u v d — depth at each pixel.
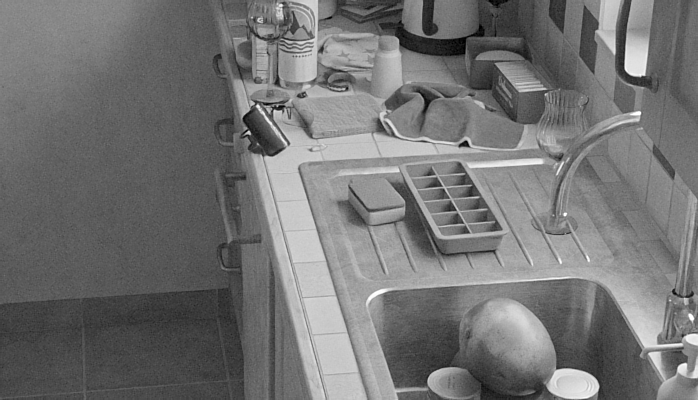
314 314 2.227
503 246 2.421
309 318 2.217
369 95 2.873
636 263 2.372
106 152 3.647
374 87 2.894
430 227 2.399
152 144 3.658
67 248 3.748
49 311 3.810
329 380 2.082
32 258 3.744
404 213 2.480
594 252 2.412
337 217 2.479
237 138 2.971
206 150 3.689
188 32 3.543
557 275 2.335
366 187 2.512
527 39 3.153
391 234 2.447
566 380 2.217
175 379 3.661
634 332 2.203
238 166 3.377
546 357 2.171
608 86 2.671
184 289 3.857
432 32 3.023
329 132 2.737
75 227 3.725
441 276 2.336
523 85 2.818
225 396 3.605
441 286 2.304
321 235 2.423
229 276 3.808
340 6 3.308
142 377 3.665
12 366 3.692
